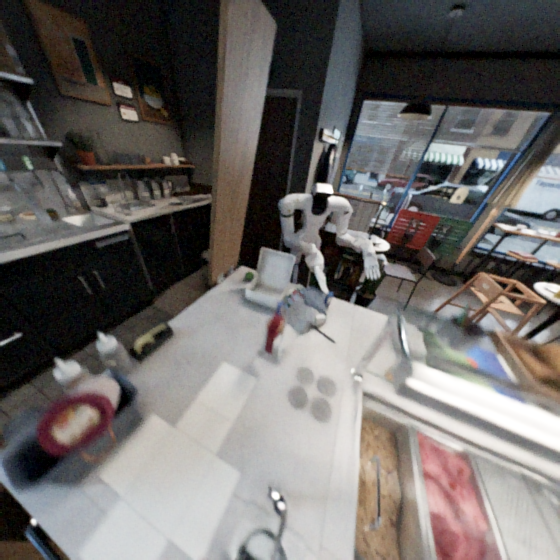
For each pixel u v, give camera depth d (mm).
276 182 2280
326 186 1242
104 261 1515
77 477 433
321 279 1068
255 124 784
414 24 1943
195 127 2265
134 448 501
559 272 2733
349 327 958
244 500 452
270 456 521
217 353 753
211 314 917
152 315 1970
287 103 1855
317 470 510
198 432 544
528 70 2244
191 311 917
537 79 2250
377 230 3752
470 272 3307
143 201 2036
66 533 387
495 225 2998
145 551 380
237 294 1061
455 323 437
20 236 1170
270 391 660
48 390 1324
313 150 1927
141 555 376
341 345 860
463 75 2440
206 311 929
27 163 1167
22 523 593
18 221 1353
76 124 1549
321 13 1446
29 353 1283
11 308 1144
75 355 1542
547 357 415
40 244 1150
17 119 1297
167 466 481
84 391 403
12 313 1155
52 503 415
